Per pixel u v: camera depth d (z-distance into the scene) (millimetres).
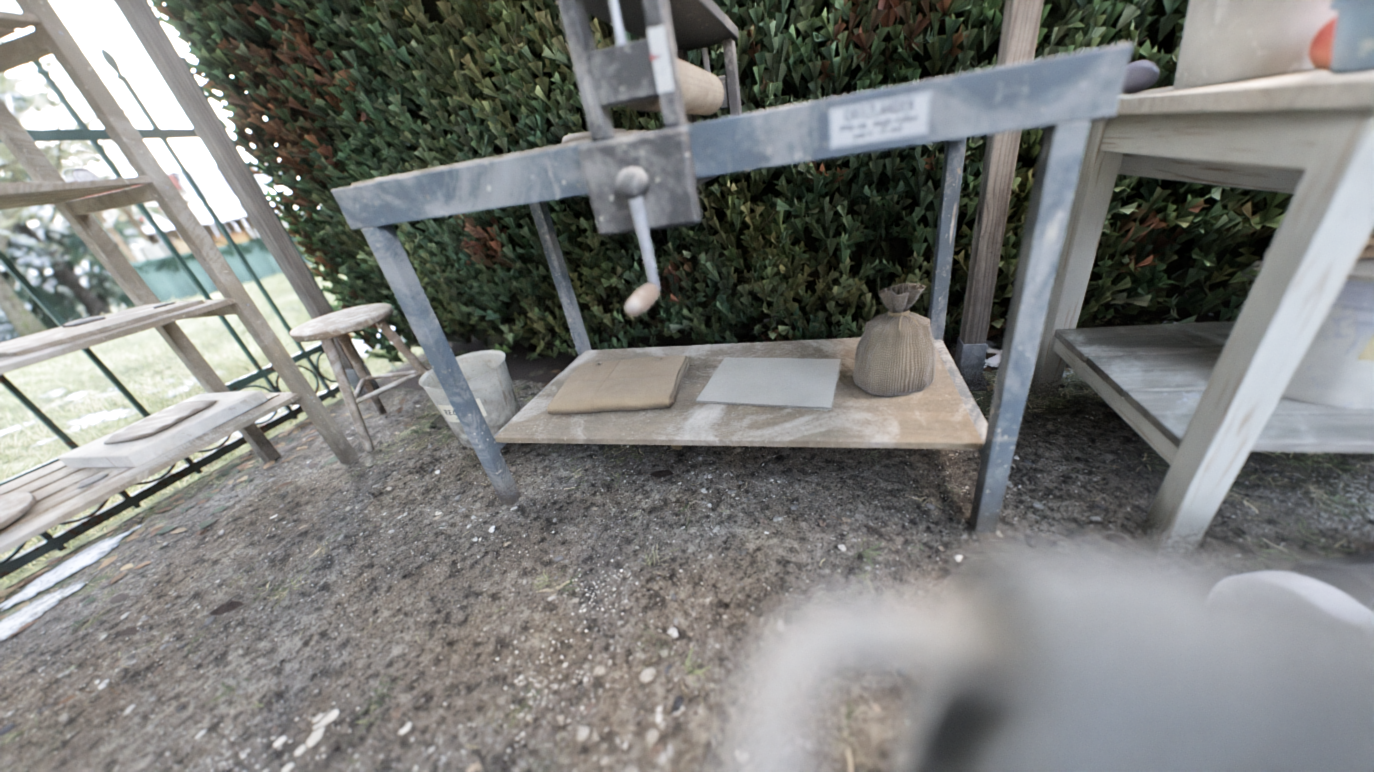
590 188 714
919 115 602
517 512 1214
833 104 617
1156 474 1004
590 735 715
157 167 1129
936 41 1208
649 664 800
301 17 1484
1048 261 658
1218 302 1388
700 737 690
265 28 1593
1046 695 75
